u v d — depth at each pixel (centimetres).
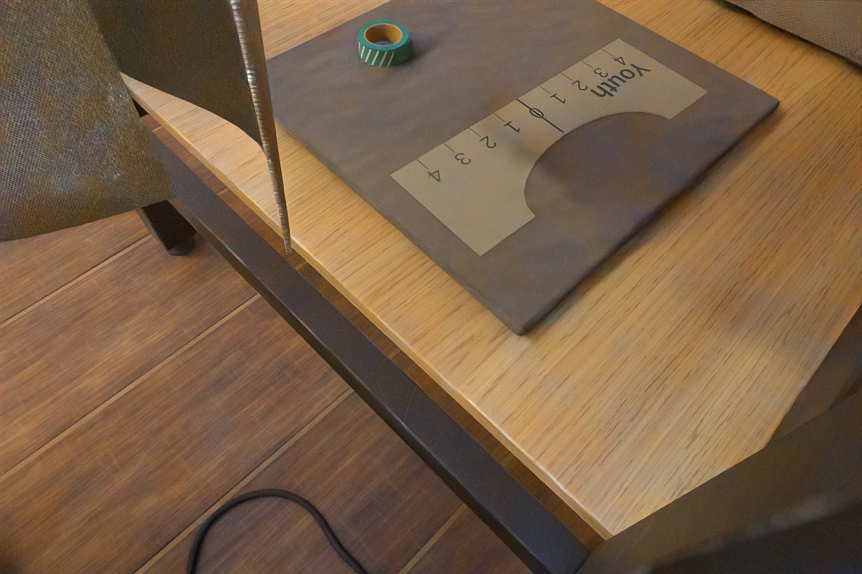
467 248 35.9
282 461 51.2
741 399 32.0
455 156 40.2
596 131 42.2
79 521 48.0
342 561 46.9
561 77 45.5
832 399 46.1
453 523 48.7
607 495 29.0
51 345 56.8
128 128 8.0
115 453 51.2
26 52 6.7
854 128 44.7
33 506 48.6
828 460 10.7
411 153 40.4
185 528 48.0
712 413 31.5
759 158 42.6
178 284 61.1
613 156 40.8
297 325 37.0
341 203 39.1
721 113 43.6
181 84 10.7
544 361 33.0
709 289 36.0
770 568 12.1
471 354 33.1
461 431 32.2
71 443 51.6
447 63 46.1
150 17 9.9
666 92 44.8
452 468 31.1
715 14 52.9
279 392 54.7
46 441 51.6
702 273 36.7
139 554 46.8
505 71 45.7
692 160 40.8
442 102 43.5
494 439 52.8
